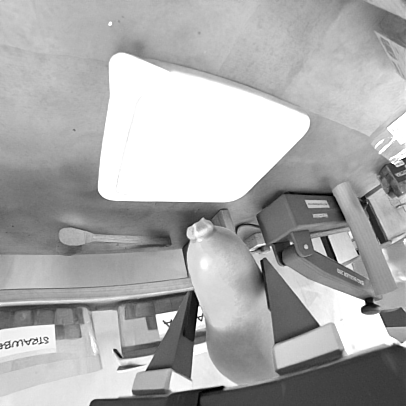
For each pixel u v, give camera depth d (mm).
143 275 539
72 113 150
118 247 373
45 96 130
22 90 119
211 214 375
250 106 170
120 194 236
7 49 97
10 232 274
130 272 529
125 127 161
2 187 192
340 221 390
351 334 735
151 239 389
